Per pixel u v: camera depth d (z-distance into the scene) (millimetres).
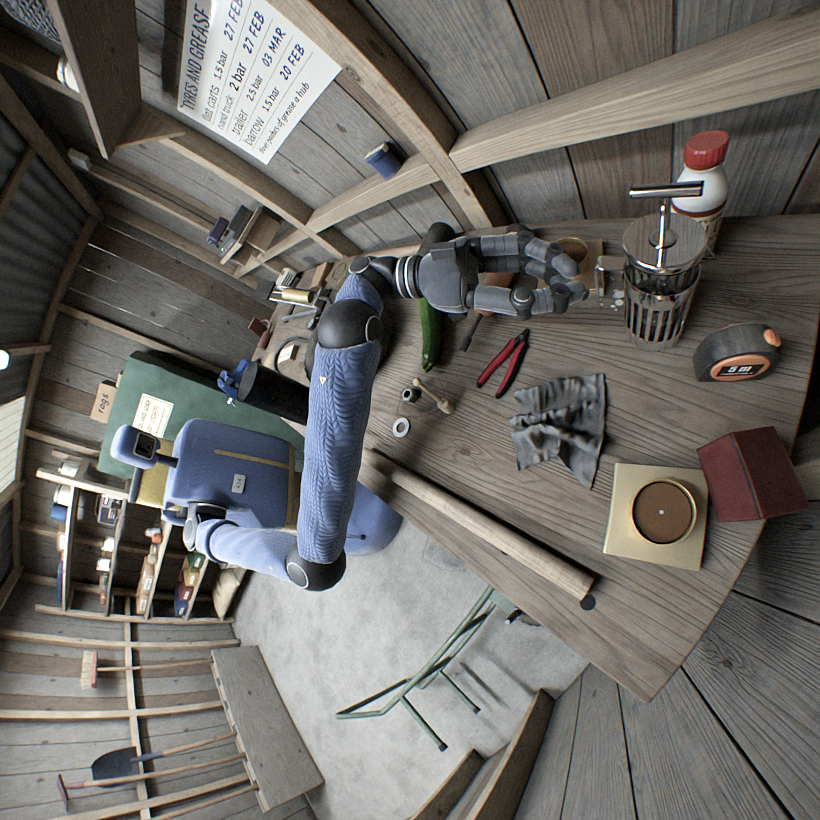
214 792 928
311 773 1079
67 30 119
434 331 459
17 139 430
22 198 608
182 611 2026
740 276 125
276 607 1948
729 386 138
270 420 1779
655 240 129
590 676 480
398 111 291
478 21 145
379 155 415
